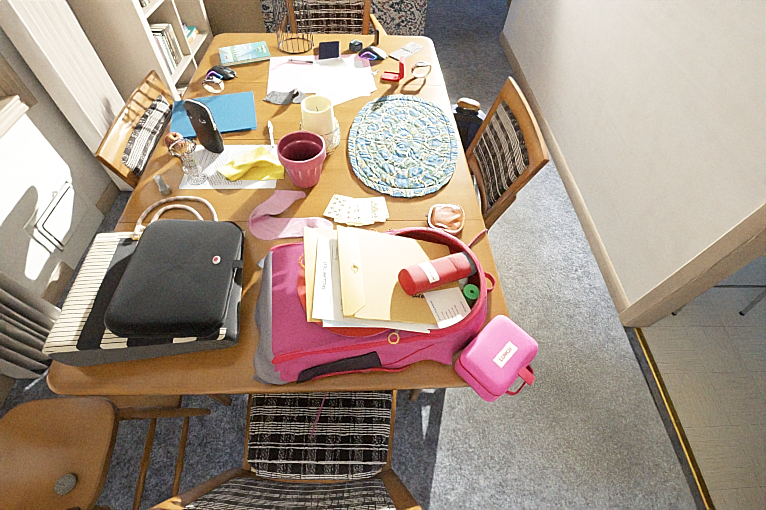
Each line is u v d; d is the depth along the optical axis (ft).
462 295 2.744
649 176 5.090
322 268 2.411
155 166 3.689
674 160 4.648
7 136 4.489
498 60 10.416
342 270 2.402
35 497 2.567
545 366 5.092
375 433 3.152
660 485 4.245
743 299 5.895
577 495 4.167
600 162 6.227
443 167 3.835
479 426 4.593
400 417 4.621
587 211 6.563
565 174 7.296
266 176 3.656
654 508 4.100
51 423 2.875
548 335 5.379
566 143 7.346
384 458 3.088
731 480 4.284
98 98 5.469
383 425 3.212
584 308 5.676
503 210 4.240
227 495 2.137
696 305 5.790
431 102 4.557
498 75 9.890
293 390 2.461
